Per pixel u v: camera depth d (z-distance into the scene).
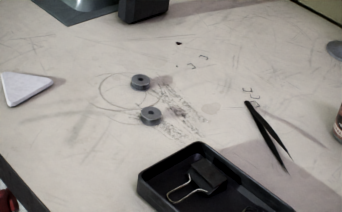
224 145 0.500
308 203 0.449
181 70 0.598
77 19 0.666
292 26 0.734
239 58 0.638
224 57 0.635
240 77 0.602
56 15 0.669
